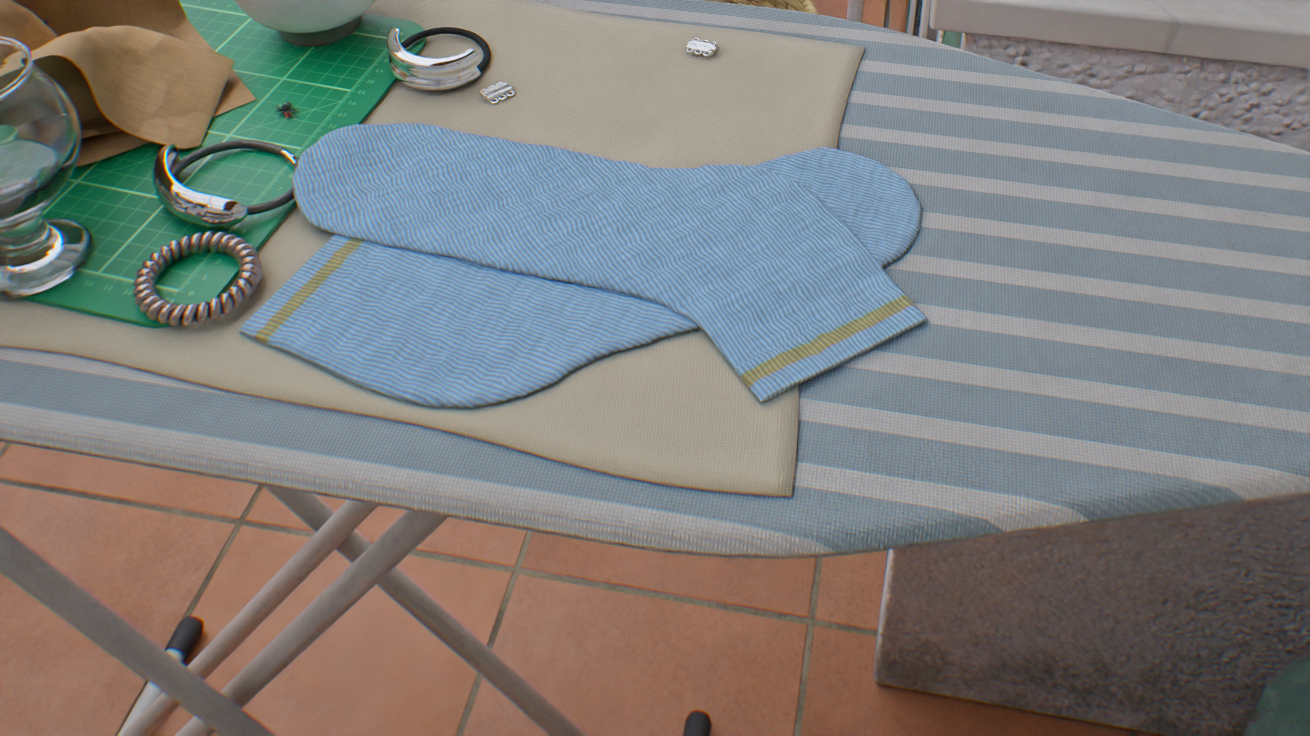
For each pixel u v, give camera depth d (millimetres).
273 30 701
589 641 1294
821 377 502
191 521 1407
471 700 1243
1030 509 454
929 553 1122
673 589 1344
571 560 1372
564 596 1336
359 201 577
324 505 943
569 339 511
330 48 686
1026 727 1226
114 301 526
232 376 497
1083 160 619
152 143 615
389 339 509
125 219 569
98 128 610
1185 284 548
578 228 562
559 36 704
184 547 1379
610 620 1314
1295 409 491
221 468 468
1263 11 774
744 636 1301
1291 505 1002
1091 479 463
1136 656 1153
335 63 675
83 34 592
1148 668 1160
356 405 485
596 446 471
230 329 517
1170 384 501
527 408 485
